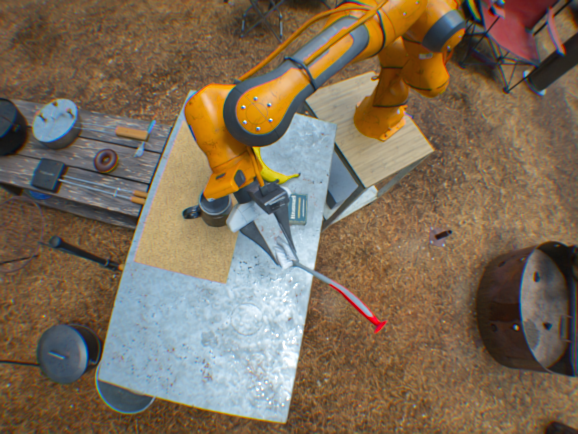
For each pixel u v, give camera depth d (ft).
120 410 3.435
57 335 3.526
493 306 5.093
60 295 4.399
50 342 3.472
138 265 2.483
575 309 4.535
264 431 4.359
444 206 6.112
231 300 2.536
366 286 5.339
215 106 1.596
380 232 5.686
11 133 3.173
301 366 4.767
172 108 5.743
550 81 7.635
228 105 1.362
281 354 2.471
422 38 1.700
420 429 4.710
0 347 3.925
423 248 5.736
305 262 2.736
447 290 5.574
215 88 1.603
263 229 2.761
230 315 2.498
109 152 3.599
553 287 5.455
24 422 3.687
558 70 7.198
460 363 5.186
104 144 3.749
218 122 1.613
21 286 4.284
